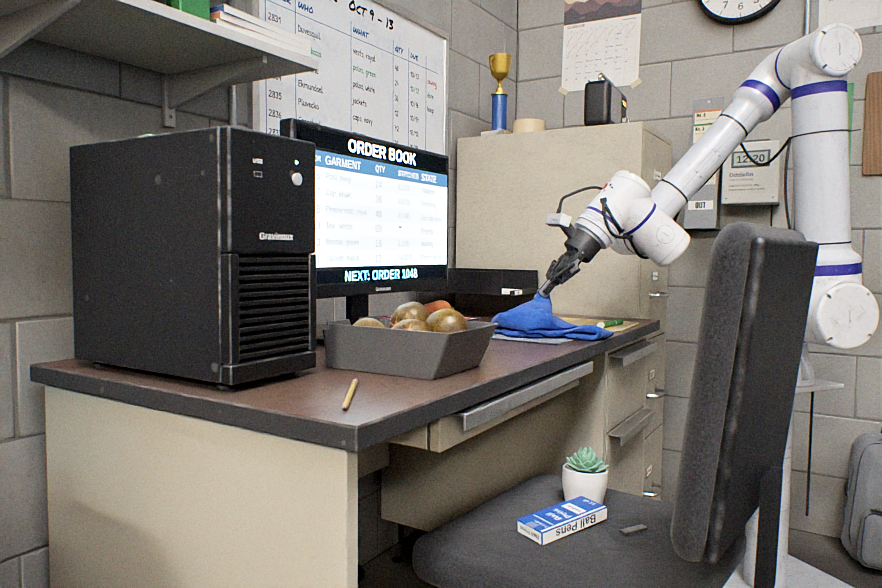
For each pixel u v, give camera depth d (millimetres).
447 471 1844
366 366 1057
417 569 1070
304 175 989
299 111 1635
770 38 2207
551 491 1296
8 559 1116
